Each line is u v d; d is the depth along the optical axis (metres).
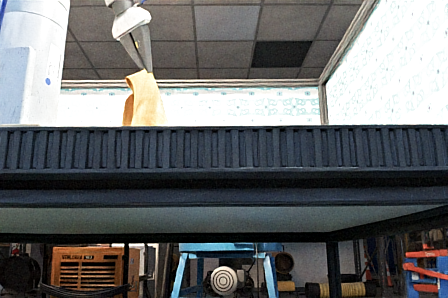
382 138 0.364
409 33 1.007
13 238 1.599
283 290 5.720
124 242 1.588
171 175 0.367
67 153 0.359
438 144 0.361
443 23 0.838
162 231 1.498
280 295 6.189
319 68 4.655
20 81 0.431
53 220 1.015
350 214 0.912
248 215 0.924
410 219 0.916
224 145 0.361
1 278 5.695
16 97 0.426
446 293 2.822
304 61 4.480
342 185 0.401
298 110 1.782
